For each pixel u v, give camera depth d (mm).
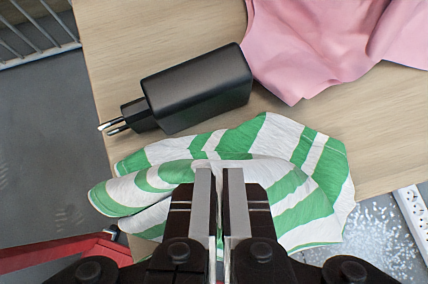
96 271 73
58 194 1164
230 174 112
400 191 1096
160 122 220
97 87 274
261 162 165
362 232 1116
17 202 1164
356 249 1107
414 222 1080
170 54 277
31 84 1234
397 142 259
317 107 266
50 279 73
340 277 73
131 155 251
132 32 281
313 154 257
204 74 213
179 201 107
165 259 78
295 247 244
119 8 285
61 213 1153
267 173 157
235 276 76
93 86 274
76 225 1145
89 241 870
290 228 203
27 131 1205
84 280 71
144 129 246
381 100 265
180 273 74
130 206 187
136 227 215
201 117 245
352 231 1117
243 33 278
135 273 81
